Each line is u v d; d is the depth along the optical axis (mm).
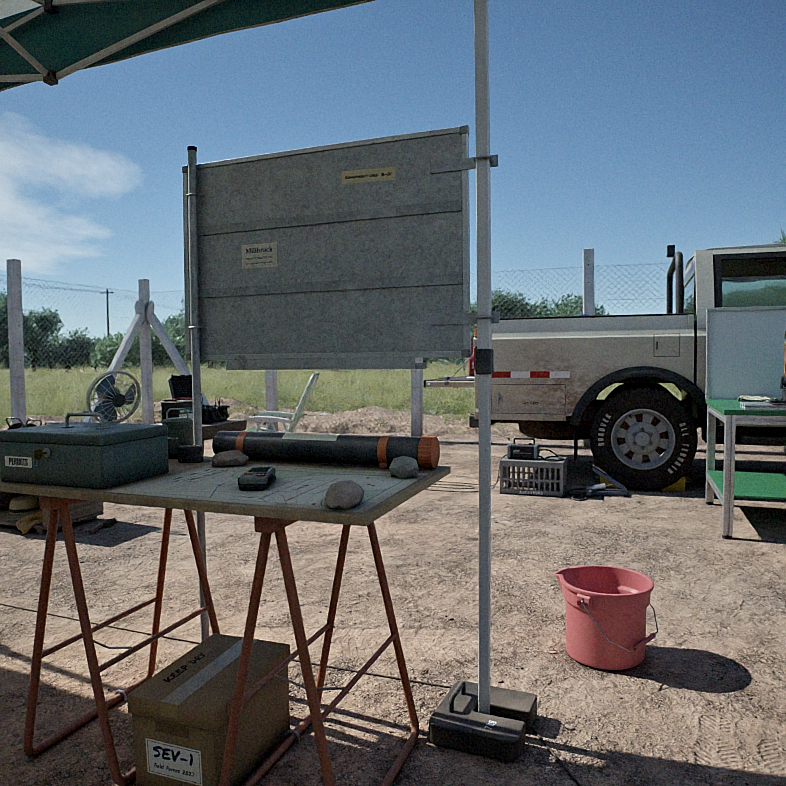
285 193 1848
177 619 2465
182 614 2515
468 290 1675
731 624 2337
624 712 1769
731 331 4222
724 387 4256
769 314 4136
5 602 2620
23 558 3228
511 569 3033
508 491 4733
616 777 1485
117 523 3951
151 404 9310
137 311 9094
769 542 3370
